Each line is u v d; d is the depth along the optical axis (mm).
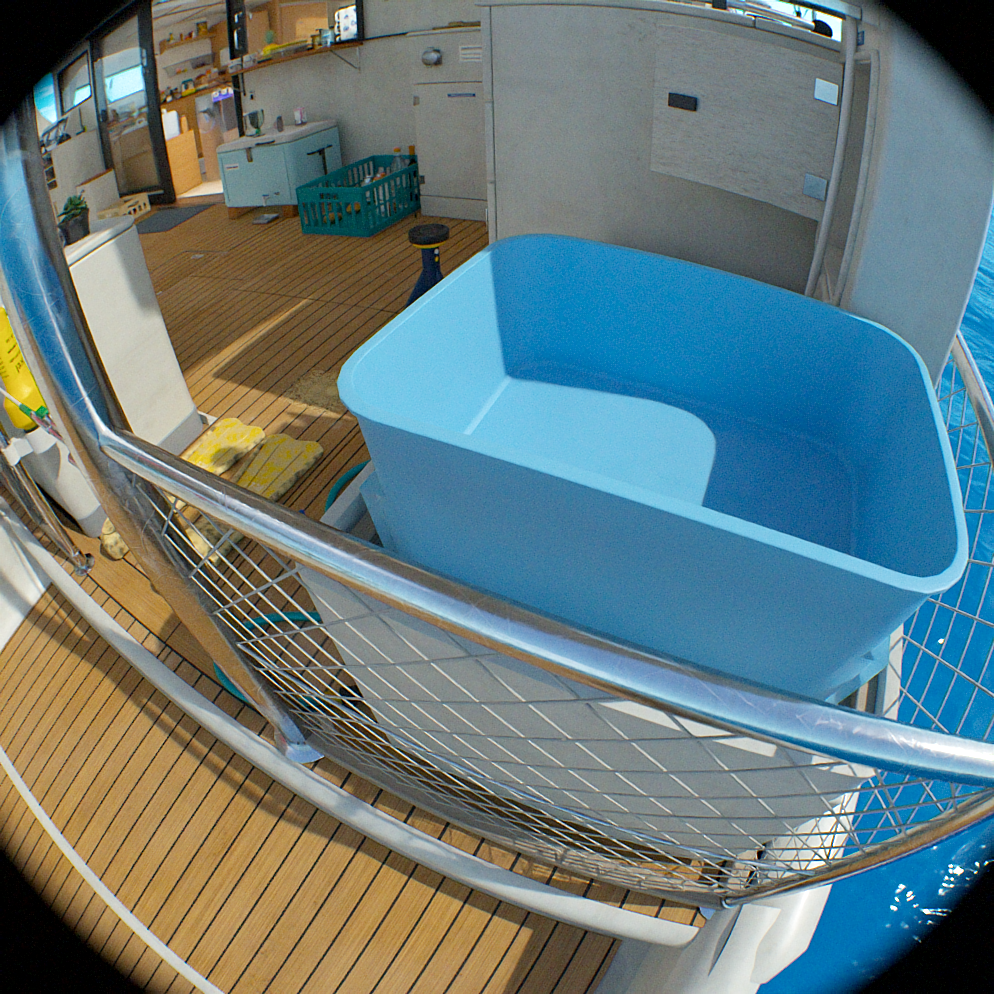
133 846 805
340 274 1966
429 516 380
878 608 252
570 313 558
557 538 334
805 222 759
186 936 680
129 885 733
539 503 318
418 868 860
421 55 1813
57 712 1002
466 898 818
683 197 836
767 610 296
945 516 269
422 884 837
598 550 325
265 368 1536
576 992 666
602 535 314
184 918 711
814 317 441
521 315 562
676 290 492
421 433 310
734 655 343
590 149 845
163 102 4340
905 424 380
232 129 3537
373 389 387
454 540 388
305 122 2440
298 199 2223
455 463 325
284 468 1222
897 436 394
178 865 799
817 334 449
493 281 506
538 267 533
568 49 720
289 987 643
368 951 727
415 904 806
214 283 2042
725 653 346
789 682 338
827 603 269
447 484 344
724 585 297
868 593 248
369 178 2453
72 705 1025
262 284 1971
